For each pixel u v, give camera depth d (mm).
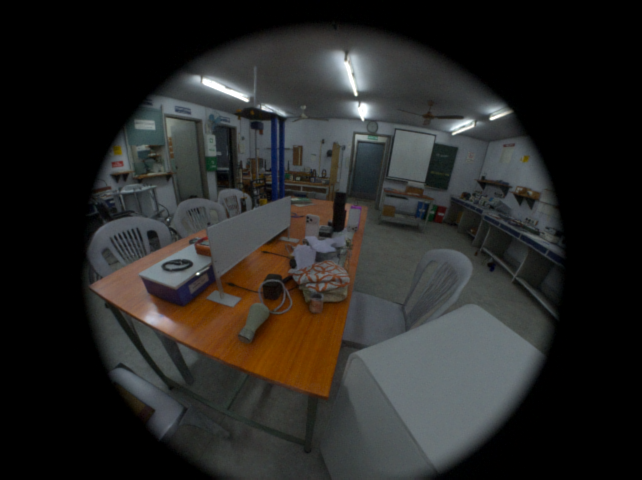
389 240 3289
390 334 906
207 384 954
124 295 496
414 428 197
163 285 468
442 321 378
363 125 4521
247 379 1024
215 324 461
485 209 3149
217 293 565
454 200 4530
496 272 2557
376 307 1072
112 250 772
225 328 454
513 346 309
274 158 862
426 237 3672
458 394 234
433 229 4287
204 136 3751
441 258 857
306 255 749
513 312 1715
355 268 784
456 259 762
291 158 5387
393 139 4400
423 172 4579
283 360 397
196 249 601
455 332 346
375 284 2037
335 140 4872
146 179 2812
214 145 4023
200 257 598
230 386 970
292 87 2666
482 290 2076
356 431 339
